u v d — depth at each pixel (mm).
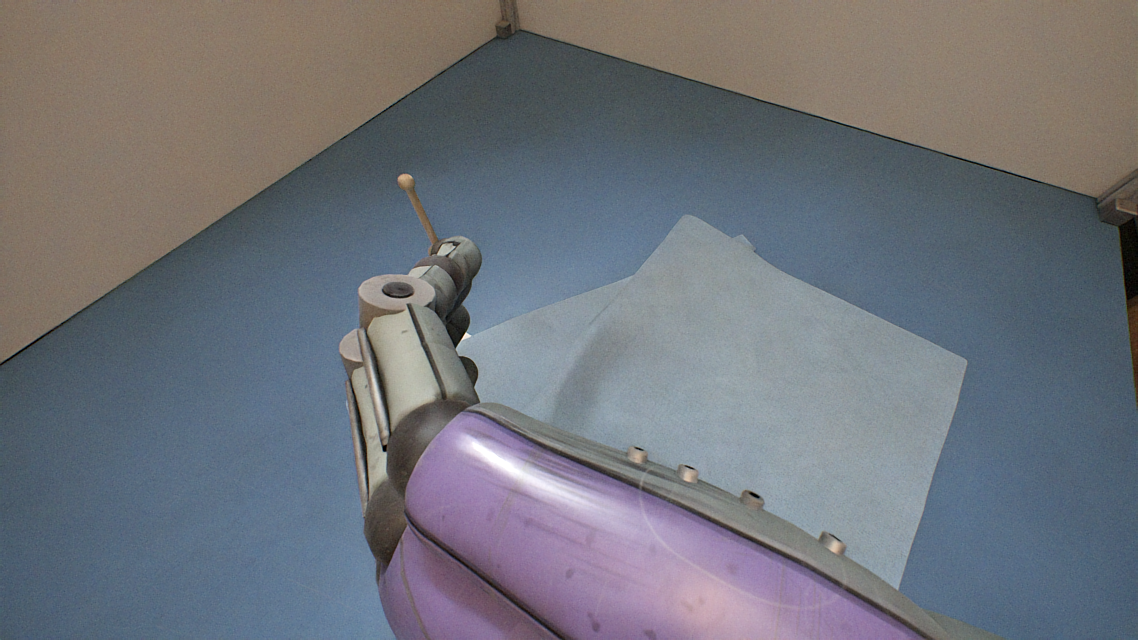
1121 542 271
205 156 411
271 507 290
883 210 440
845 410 319
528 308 378
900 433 310
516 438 50
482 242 423
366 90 521
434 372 62
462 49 620
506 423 52
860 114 506
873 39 449
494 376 340
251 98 422
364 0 472
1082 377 334
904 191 456
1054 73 396
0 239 323
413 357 66
